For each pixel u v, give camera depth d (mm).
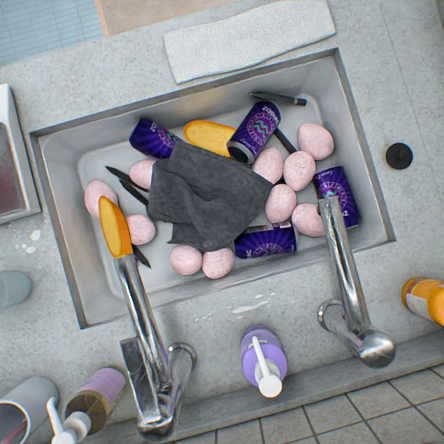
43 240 575
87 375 568
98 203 647
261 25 581
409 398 436
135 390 364
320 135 666
